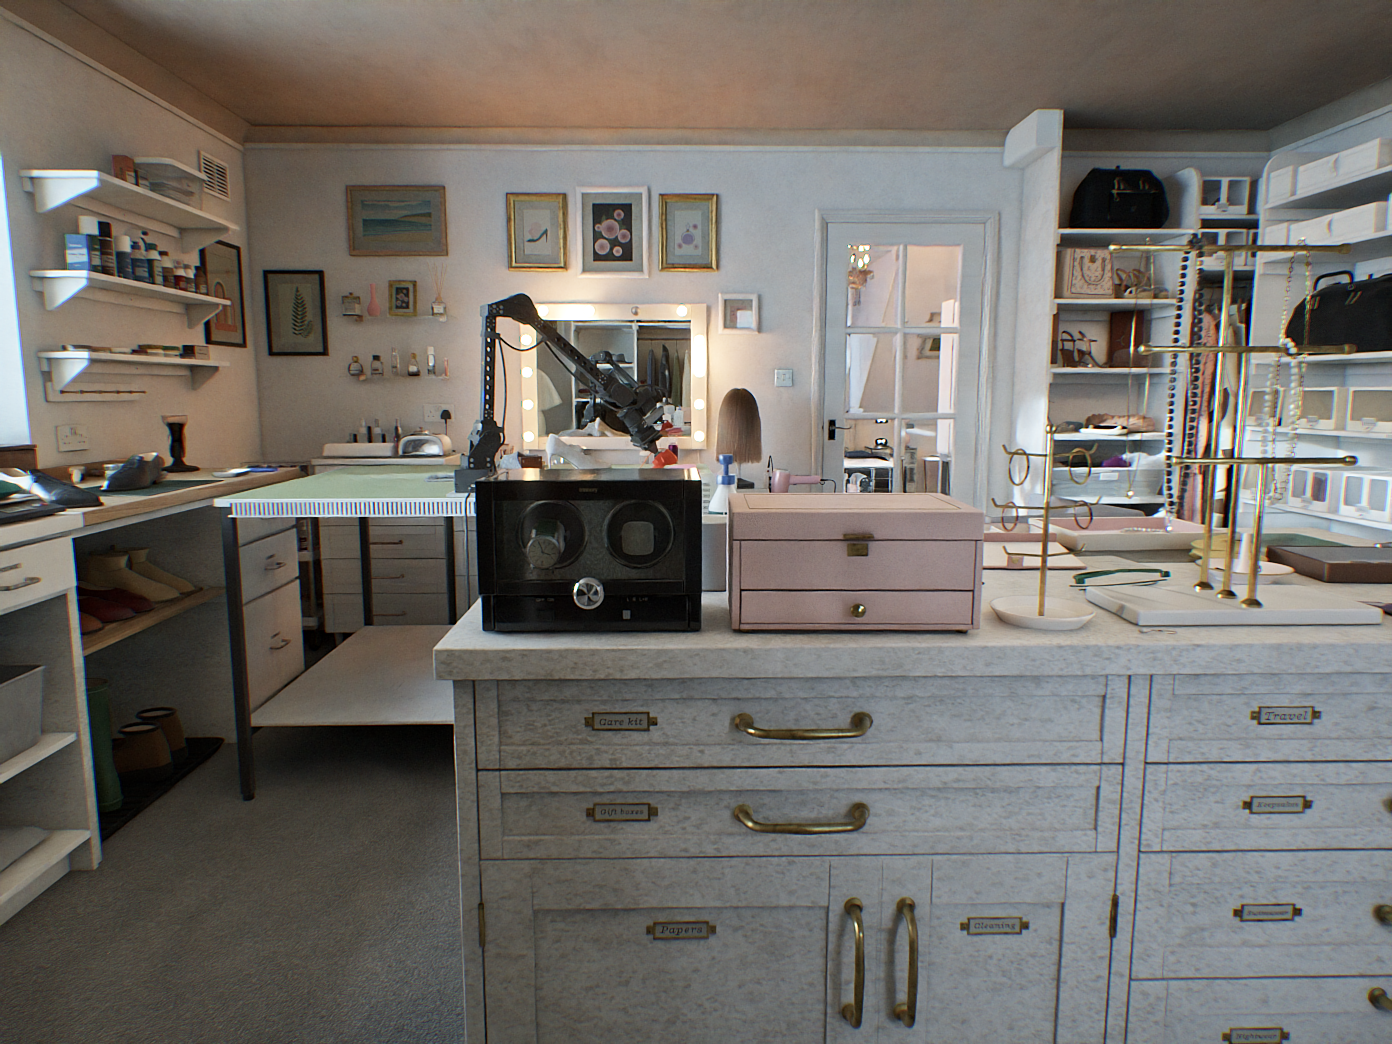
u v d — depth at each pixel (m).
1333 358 3.359
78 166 3.041
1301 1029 1.032
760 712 0.966
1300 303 3.624
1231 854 0.994
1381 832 0.995
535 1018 1.003
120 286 3.066
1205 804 0.992
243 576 3.016
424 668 3.138
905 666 0.940
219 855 2.316
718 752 0.965
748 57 3.296
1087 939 1.004
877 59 3.317
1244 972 1.014
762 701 0.964
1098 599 1.100
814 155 4.275
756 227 4.314
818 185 4.294
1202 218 3.981
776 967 1.007
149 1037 1.662
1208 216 3.979
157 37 3.106
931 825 0.988
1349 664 0.951
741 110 3.915
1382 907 1.006
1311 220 3.472
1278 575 1.201
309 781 2.756
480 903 0.979
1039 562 1.344
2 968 1.861
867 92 3.682
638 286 4.339
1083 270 4.039
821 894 0.990
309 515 2.477
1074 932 1.003
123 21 2.972
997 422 4.469
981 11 2.900
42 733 2.188
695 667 0.935
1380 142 3.141
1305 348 1.031
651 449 2.845
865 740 0.973
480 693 0.949
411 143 4.215
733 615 0.975
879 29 3.043
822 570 0.967
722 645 0.936
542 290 4.332
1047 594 1.171
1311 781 0.985
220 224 3.552
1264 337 3.823
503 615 0.976
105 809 2.526
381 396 4.383
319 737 3.108
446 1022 1.701
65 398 2.941
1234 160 4.322
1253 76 3.499
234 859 2.296
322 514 2.478
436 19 2.959
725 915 0.997
